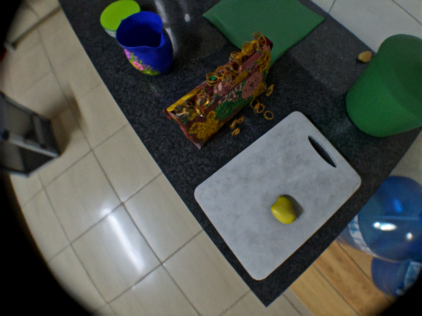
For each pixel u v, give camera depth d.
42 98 1.410
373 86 0.355
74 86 1.447
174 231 1.133
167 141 0.438
